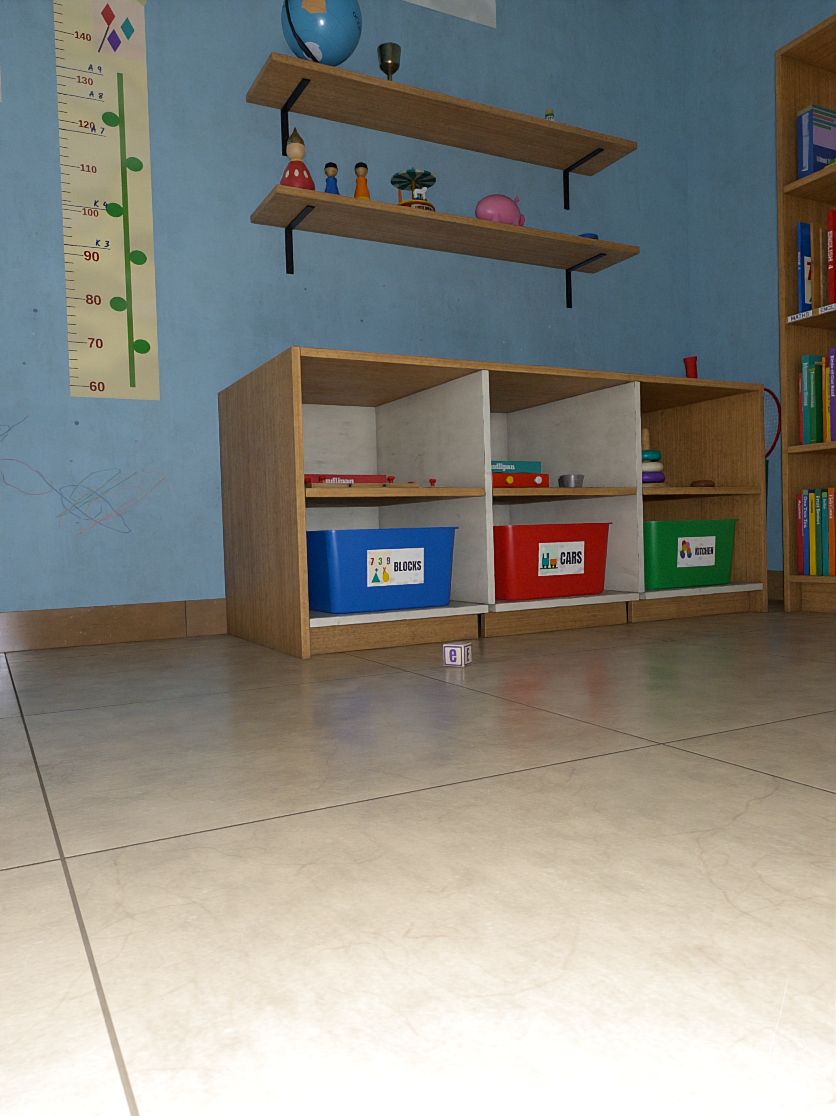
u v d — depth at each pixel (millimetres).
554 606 1891
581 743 919
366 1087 357
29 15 1876
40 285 1893
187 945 488
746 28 2568
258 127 2122
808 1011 403
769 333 2541
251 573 1887
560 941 479
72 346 1924
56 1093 360
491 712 1090
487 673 1392
